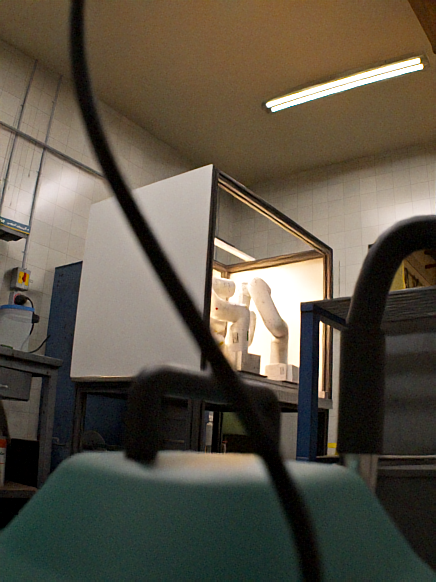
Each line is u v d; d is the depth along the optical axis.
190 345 1.862
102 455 0.249
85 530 0.195
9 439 2.982
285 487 0.143
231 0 2.857
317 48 3.221
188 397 0.267
